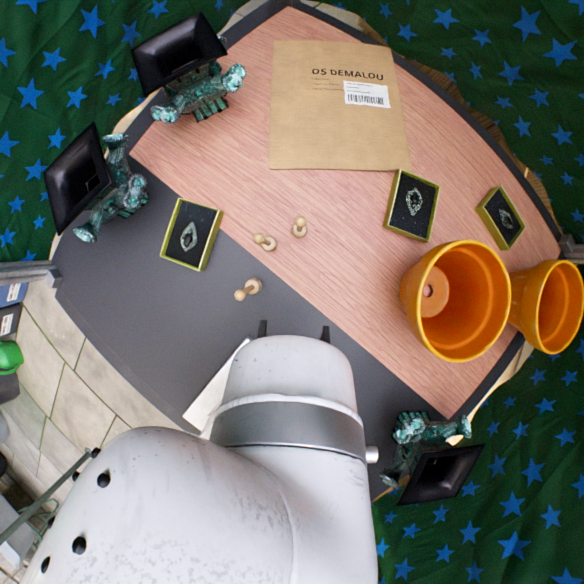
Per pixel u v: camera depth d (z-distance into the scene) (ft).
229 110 1.175
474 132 1.129
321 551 0.167
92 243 1.295
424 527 1.025
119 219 1.273
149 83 0.718
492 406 1.244
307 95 1.140
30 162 0.788
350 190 1.216
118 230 1.281
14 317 3.741
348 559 0.182
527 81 0.689
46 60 0.534
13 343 3.941
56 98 0.704
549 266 0.822
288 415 0.323
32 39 0.429
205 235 1.215
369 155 1.170
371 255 1.253
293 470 0.261
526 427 0.924
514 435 0.964
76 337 3.902
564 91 0.587
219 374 1.306
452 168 1.172
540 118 0.791
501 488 0.864
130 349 1.367
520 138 0.998
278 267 1.275
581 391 0.782
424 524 1.046
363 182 1.208
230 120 1.183
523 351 3.564
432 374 1.320
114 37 0.685
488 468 1.030
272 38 1.094
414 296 0.877
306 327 1.313
